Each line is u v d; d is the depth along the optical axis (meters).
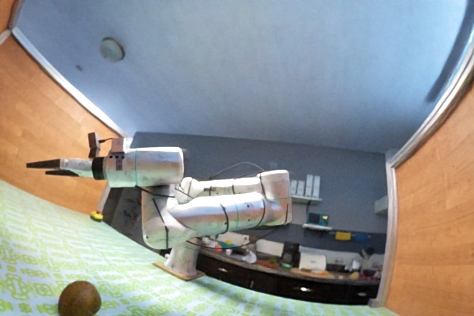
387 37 0.805
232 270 1.401
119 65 1.808
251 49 1.340
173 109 2.482
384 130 1.633
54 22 1.122
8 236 0.201
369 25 0.804
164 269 0.645
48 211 0.604
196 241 0.738
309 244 1.826
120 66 1.823
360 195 1.884
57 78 0.713
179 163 0.428
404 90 1.095
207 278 0.730
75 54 1.661
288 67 1.404
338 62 1.184
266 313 0.449
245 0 0.958
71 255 0.372
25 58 0.487
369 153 2.072
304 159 2.326
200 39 1.349
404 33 0.700
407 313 0.272
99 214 1.047
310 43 1.130
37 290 0.144
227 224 0.437
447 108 0.291
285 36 1.146
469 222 0.172
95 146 0.375
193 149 2.919
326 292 1.094
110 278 0.378
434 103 0.952
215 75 1.717
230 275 1.383
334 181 2.072
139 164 0.387
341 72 1.256
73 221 0.715
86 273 0.329
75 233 0.572
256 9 1.005
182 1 1.030
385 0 0.588
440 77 0.765
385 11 0.653
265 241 1.989
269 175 0.581
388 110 1.374
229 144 2.769
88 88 2.402
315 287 1.145
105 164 0.368
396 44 0.808
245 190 0.634
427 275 0.275
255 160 2.524
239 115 2.243
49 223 0.484
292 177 2.263
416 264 0.357
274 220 0.545
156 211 0.378
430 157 0.415
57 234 0.445
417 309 0.236
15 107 0.509
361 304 0.931
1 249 0.143
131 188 3.483
